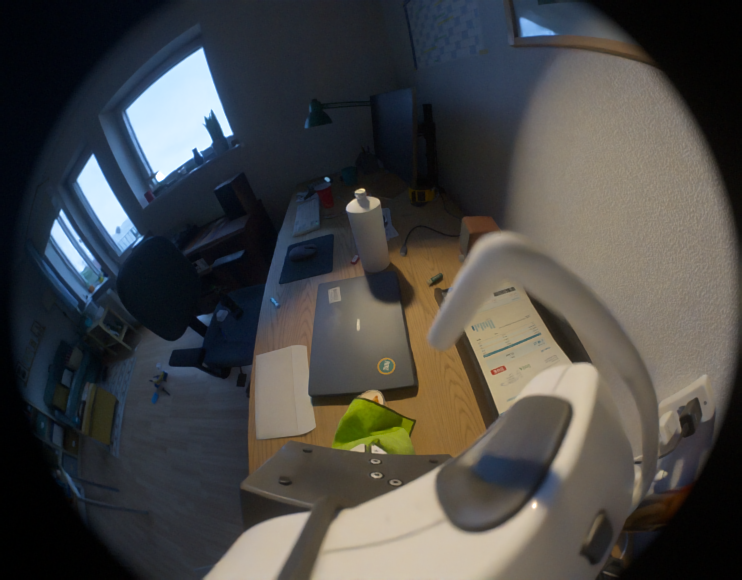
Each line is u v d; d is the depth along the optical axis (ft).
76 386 2.923
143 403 3.833
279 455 0.302
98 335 4.669
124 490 1.761
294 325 1.832
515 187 1.549
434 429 1.157
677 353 0.342
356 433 1.027
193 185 3.666
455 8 0.683
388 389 1.315
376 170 3.855
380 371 1.396
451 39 1.097
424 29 1.286
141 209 3.413
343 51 2.350
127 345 5.231
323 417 1.307
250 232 3.821
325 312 1.784
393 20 1.633
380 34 2.105
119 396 3.985
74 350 3.559
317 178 4.311
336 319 1.721
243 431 3.374
